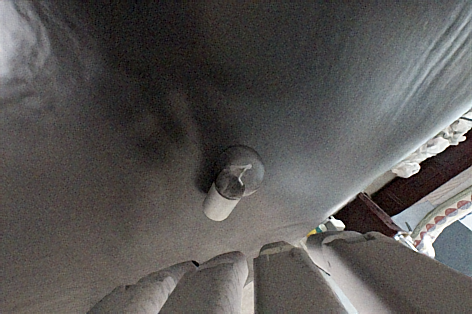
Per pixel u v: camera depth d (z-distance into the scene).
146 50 0.059
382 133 0.158
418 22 0.097
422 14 0.095
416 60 0.116
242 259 0.080
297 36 0.076
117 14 0.052
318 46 0.083
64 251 0.101
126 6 0.052
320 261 0.069
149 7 0.053
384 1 0.082
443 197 3.034
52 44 0.051
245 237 0.186
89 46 0.054
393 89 0.126
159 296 0.055
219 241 0.169
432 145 2.537
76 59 0.054
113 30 0.054
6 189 0.070
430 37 0.108
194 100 0.076
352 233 0.065
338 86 0.104
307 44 0.080
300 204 0.186
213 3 0.059
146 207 0.104
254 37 0.070
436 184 3.050
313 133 0.122
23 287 0.106
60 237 0.094
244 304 0.729
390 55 0.104
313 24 0.076
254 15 0.065
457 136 2.485
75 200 0.084
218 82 0.075
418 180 3.193
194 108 0.078
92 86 0.060
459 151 2.997
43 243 0.092
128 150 0.079
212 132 0.090
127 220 0.105
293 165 0.137
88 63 0.056
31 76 0.053
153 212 0.109
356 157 0.168
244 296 0.737
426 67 0.125
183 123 0.081
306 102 0.102
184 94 0.073
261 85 0.084
